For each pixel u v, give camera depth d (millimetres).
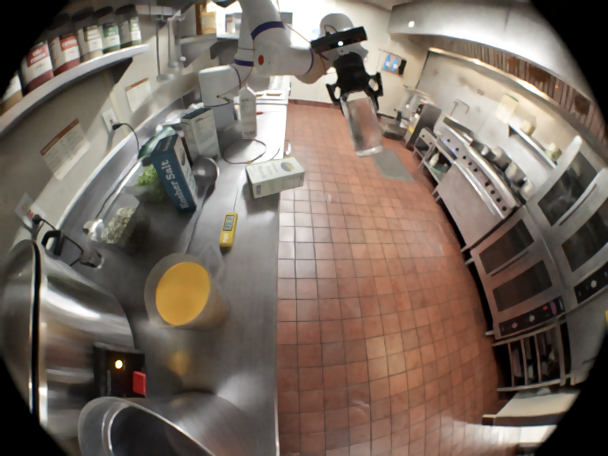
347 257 1479
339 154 2405
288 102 3496
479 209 1325
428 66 2302
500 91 1073
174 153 329
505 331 807
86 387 78
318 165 2183
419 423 681
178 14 420
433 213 1942
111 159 479
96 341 141
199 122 456
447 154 1771
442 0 582
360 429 710
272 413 230
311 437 680
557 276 425
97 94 306
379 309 1240
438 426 627
